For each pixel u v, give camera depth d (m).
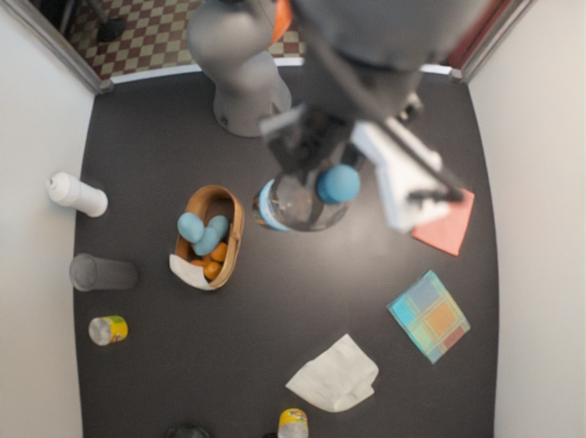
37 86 0.717
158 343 0.883
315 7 0.129
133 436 0.825
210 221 0.892
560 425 0.595
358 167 0.313
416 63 0.148
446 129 0.995
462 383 0.852
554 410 0.609
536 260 0.719
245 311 0.901
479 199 0.954
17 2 0.607
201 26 0.587
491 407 0.832
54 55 0.770
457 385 0.851
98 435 0.822
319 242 0.933
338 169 0.301
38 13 0.659
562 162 0.607
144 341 0.883
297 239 0.935
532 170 0.728
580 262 0.560
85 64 0.884
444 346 0.861
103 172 0.976
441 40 0.126
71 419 0.785
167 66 1.973
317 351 0.880
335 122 0.229
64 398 0.772
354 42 0.140
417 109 0.249
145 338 0.885
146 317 0.896
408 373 0.864
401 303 0.885
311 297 0.907
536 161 0.706
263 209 0.489
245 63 0.733
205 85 1.025
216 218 0.890
